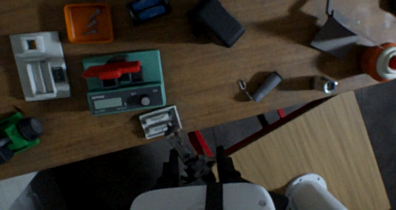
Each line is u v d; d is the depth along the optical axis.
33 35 0.434
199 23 0.412
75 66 0.466
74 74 0.469
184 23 0.476
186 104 0.518
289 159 0.744
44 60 0.435
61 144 0.499
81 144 0.505
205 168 0.257
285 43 0.517
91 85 0.461
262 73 0.526
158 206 0.183
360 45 0.544
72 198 1.498
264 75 0.527
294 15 0.504
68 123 0.491
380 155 1.772
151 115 0.509
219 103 0.528
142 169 1.519
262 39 0.507
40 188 1.207
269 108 0.549
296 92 0.549
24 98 0.466
